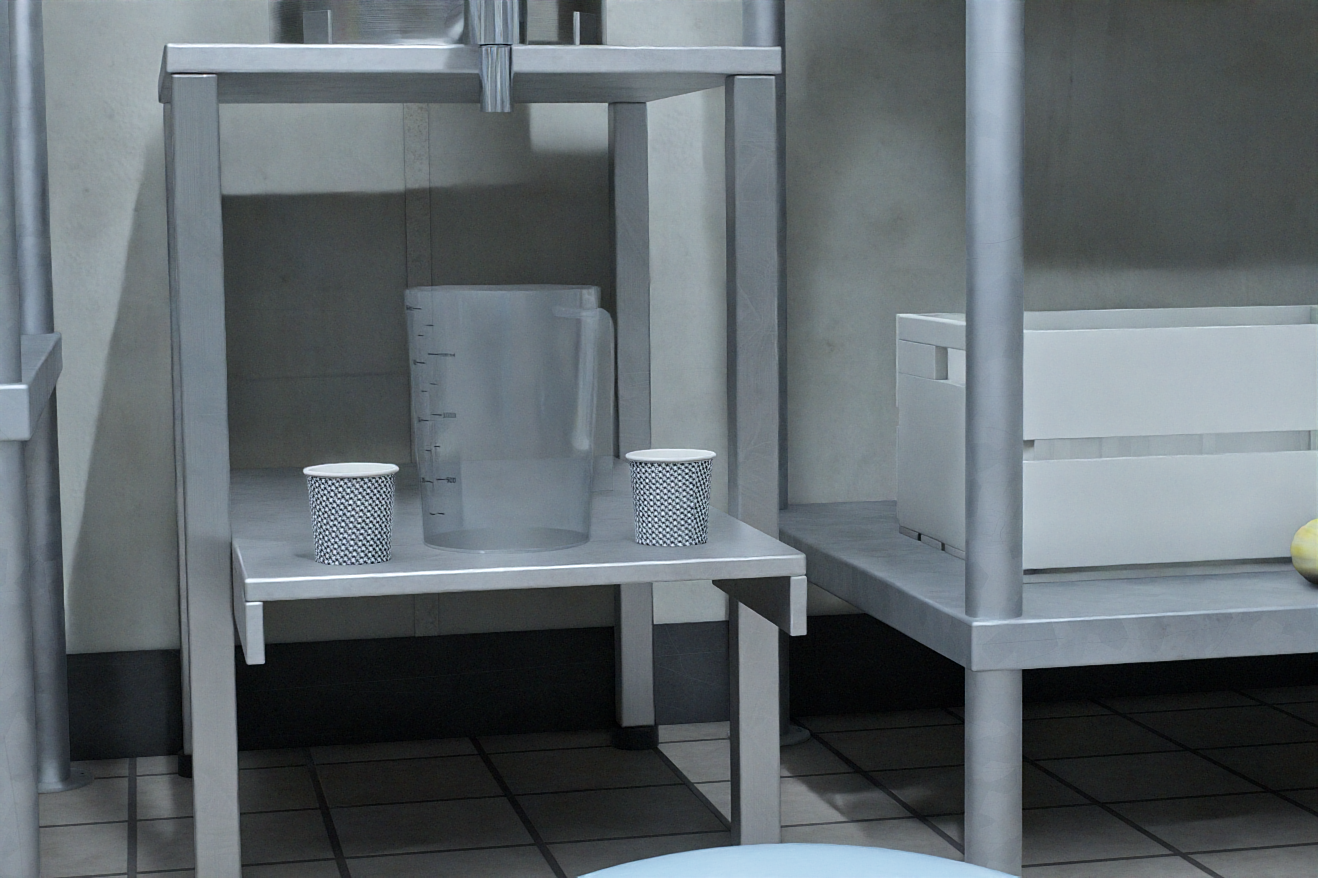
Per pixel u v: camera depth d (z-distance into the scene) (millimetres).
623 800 1993
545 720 2254
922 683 2337
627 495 1866
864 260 2286
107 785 2065
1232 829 1881
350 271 2175
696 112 2234
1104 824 1900
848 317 2288
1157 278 2357
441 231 2191
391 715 2219
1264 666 2420
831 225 2275
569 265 2221
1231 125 2359
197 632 1643
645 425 2154
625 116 2122
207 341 1626
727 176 1721
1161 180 2348
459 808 1973
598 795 2011
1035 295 2329
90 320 2127
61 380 2126
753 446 1721
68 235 2115
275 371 2168
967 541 1612
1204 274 2368
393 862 1812
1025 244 2322
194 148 1611
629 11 2211
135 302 2134
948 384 1890
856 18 2261
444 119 2181
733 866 465
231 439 2165
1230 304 2377
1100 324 2051
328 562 1517
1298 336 1774
